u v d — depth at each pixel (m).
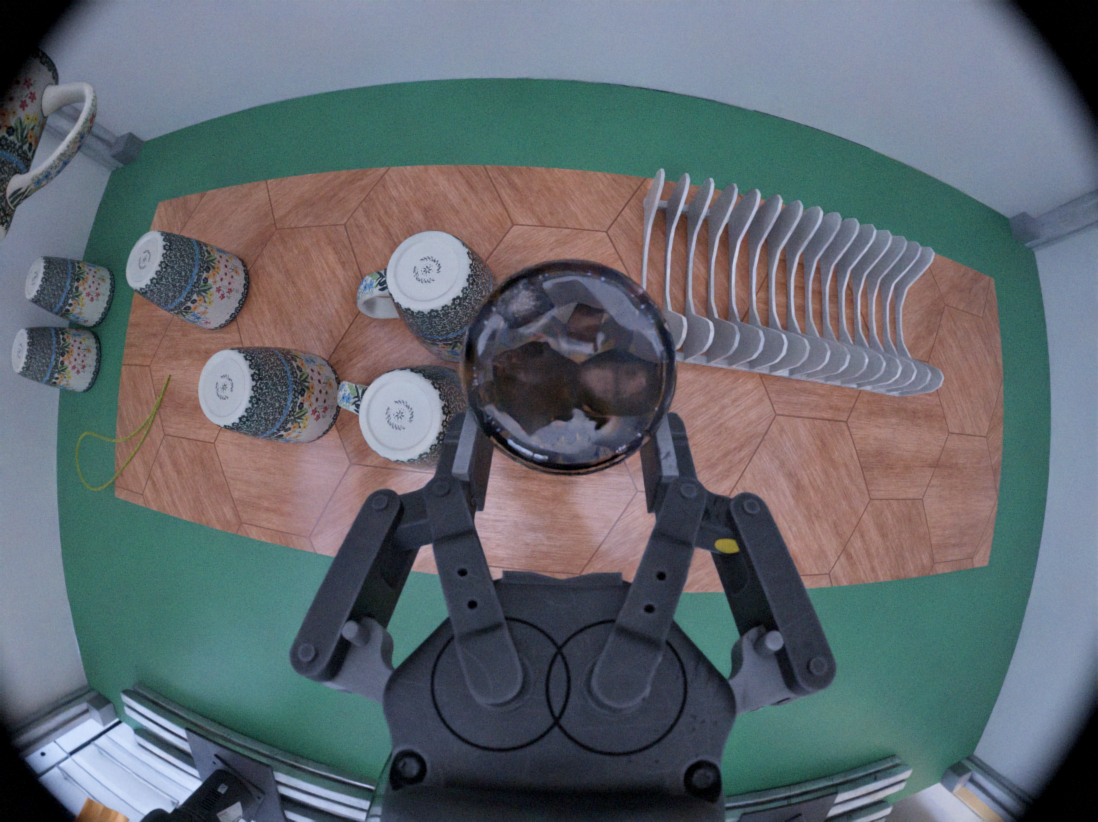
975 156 0.305
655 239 0.377
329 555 0.368
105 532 0.373
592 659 0.086
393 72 0.373
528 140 0.383
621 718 0.075
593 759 0.069
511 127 0.384
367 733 0.361
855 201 0.378
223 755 0.314
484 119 0.385
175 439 0.375
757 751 0.354
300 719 0.362
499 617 0.088
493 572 0.366
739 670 0.086
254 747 0.345
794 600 0.089
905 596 0.359
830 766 0.350
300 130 0.389
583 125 0.384
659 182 0.313
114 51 0.216
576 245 0.377
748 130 0.382
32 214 0.276
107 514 0.374
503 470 0.370
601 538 0.366
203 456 0.374
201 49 0.270
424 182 0.382
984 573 0.357
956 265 0.373
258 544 0.370
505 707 0.078
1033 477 0.360
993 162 0.296
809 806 0.304
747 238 0.376
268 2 0.238
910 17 0.183
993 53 0.164
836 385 0.366
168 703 0.353
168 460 0.374
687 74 0.352
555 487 0.369
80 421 0.379
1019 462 0.362
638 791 0.061
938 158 0.343
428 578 0.368
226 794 0.277
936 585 0.359
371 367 0.375
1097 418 0.274
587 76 0.378
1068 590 0.281
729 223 0.369
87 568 0.371
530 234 0.378
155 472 0.374
